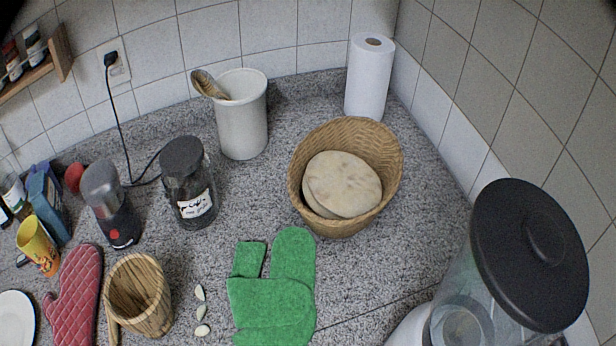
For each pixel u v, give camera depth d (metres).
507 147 0.600
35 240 0.514
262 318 0.583
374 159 0.785
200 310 0.582
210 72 0.783
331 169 0.729
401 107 0.941
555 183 0.494
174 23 0.639
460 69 0.667
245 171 0.777
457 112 0.728
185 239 0.674
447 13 0.635
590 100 0.362
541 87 0.462
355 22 0.812
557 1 0.344
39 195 0.522
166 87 0.759
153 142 0.825
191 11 0.635
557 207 0.280
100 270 0.603
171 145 0.591
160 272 0.502
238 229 0.693
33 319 0.514
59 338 0.502
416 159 0.828
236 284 0.593
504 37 0.504
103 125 0.743
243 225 0.699
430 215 0.738
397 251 0.685
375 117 0.870
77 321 0.528
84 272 0.584
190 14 0.639
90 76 0.623
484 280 0.245
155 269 0.514
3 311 0.517
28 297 0.561
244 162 0.791
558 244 0.239
